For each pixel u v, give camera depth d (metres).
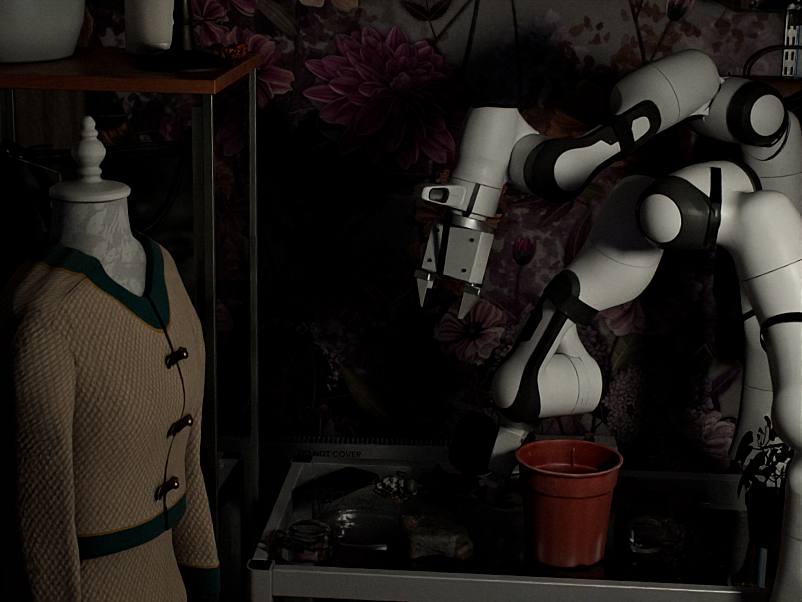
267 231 3.772
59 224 2.197
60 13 2.569
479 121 2.661
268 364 3.848
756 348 3.000
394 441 3.862
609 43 3.654
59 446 2.112
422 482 2.925
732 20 3.636
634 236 2.434
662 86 2.763
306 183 3.743
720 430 3.864
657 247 2.353
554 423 3.868
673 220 2.307
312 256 3.784
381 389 3.857
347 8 3.647
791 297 2.282
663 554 3.942
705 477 2.977
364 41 3.663
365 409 3.869
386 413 3.871
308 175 3.739
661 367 3.830
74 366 2.123
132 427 2.171
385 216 3.758
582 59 3.663
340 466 3.014
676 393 3.845
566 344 2.625
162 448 2.249
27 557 2.161
